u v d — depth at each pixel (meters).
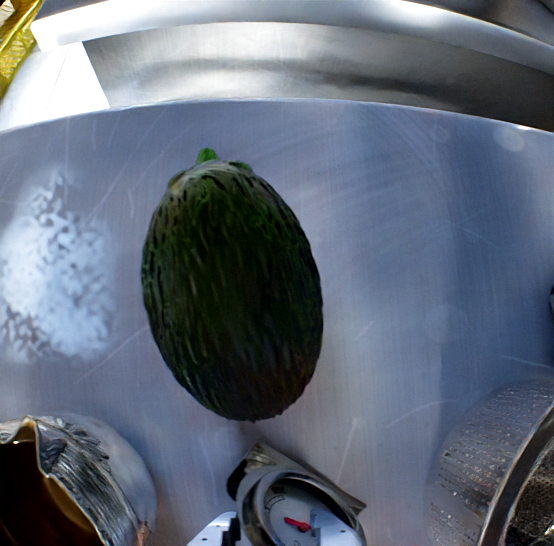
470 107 0.397
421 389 0.178
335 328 0.174
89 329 0.146
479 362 0.188
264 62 0.303
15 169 0.147
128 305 0.154
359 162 0.193
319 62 0.312
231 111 0.182
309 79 0.337
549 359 0.199
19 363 0.132
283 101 0.190
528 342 0.197
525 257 0.207
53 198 0.151
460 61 0.315
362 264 0.183
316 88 0.353
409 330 0.182
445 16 0.246
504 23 0.254
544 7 0.283
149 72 0.282
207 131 0.177
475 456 0.144
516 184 0.216
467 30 0.261
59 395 0.136
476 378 0.186
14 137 0.149
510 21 0.257
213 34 0.255
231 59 0.291
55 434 0.086
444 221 0.198
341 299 0.178
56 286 0.145
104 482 0.091
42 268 0.145
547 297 0.206
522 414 0.142
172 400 0.151
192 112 0.177
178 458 0.146
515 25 0.257
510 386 0.180
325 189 0.186
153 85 0.302
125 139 0.166
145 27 0.218
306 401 0.165
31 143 0.151
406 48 0.298
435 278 0.191
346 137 0.194
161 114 0.173
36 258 0.144
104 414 0.141
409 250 0.190
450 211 0.200
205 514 0.143
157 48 0.254
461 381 0.184
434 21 0.253
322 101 0.196
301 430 0.162
